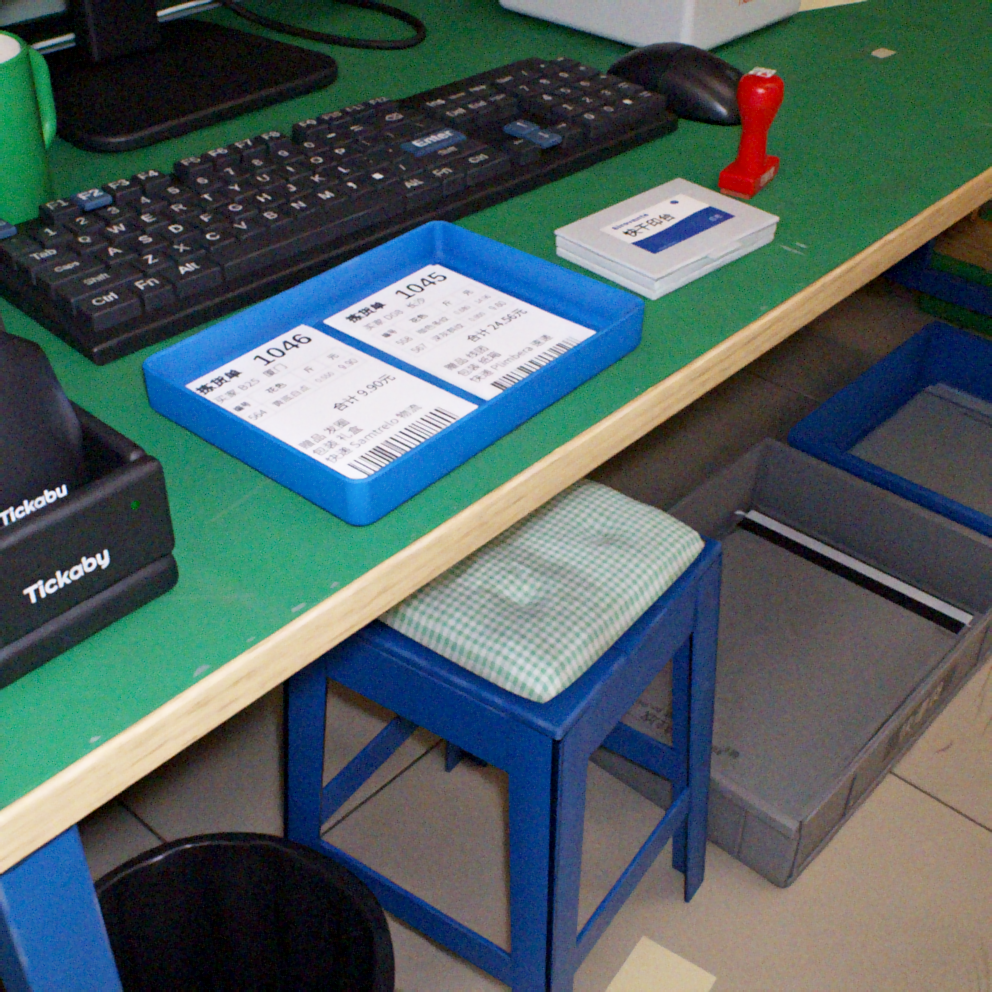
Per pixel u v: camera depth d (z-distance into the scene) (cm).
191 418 56.7
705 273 70.2
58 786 42.2
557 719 88.8
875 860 134.5
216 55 93.3
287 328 63.9
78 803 43.2
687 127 87.3
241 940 105.4
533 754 90.7
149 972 104.6
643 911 129.2
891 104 91.3
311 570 50.4
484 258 68.6
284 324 63.7
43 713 44.2
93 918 50.8
